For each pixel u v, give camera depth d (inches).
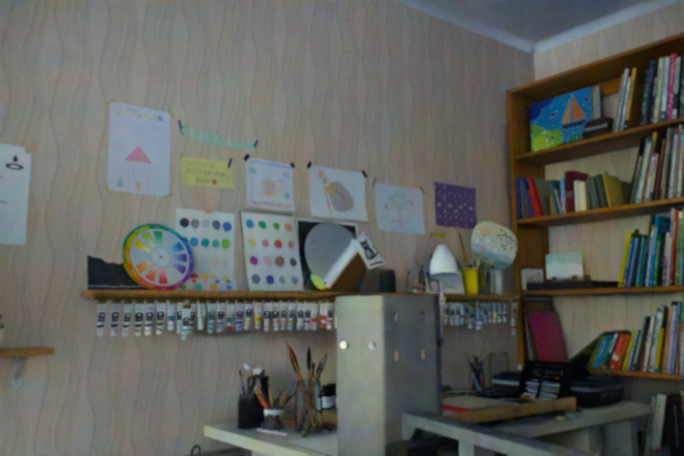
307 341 100.69
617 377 104.00
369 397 54.58
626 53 118.40
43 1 81.56
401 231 115.41
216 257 92.42
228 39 97.65
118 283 82.97
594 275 132.27
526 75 144.93
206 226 91.97
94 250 82.06
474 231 127.16
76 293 80.17
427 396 55.70
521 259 133.74
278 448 73.71
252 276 92.56
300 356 99.59
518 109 138.91
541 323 131.77
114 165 84.74
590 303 132.52
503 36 140.34
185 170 90.90
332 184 107.04
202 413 88.71
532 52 147.24
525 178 134.41
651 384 122.01
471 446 45.79
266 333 96.28
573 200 124.75
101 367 81.09
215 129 94.62
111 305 77.87
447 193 124.23
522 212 133.89
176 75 91.69
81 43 83.89
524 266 134.11
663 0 125.20
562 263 128.26
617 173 130.03
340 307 56.73
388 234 113.78
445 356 119.38
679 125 110.49
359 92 113.09
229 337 92.44
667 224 113.86
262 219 96.99
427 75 124.54
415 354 55.72
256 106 99.47
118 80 86.38
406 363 55.25
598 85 133.22
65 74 82.21
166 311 87.05
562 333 136.94
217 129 94.82
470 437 45.72
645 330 112.96
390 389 54.33
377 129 114.83
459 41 131.61
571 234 136.92
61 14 82.74
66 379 78.44
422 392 55.55
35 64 80.13
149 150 87.91
